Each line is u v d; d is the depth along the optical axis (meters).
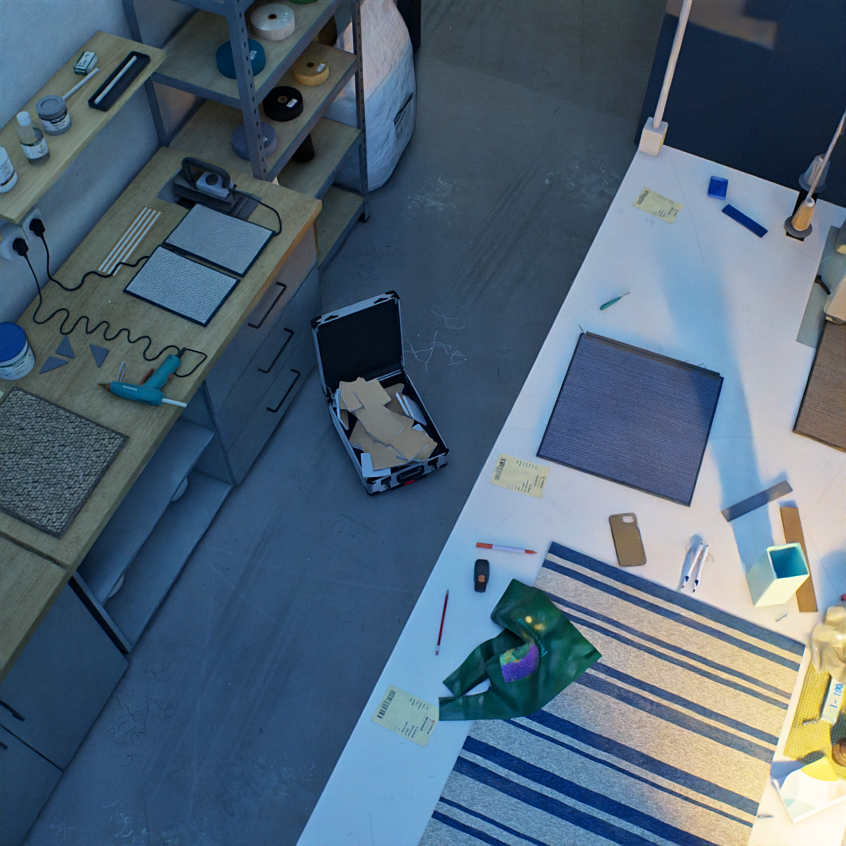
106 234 3.135
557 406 2.853
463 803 2.296
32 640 2.561
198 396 3.064
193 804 3.094
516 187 4.472
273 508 3.634
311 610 3.438
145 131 3.269
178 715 3.239
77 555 2.576
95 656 2.956
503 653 2.419
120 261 3.078
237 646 3.366
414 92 4.367
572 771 2.338
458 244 4.293
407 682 2.447
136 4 2.955
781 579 2.410
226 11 2.720
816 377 2.925
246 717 3.243
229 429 3.290
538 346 4.028
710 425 2.831
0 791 2.680
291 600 3.455
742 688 2.447
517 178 4.501
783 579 2.412
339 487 3.684
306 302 3.512
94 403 2.813
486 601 2.559
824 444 2.814
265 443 3.772
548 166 4.545
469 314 4.102
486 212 4.391
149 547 3.416
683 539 2.659
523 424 2.832
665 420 2.837
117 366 2.879
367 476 3.552
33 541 2.592
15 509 2.625
